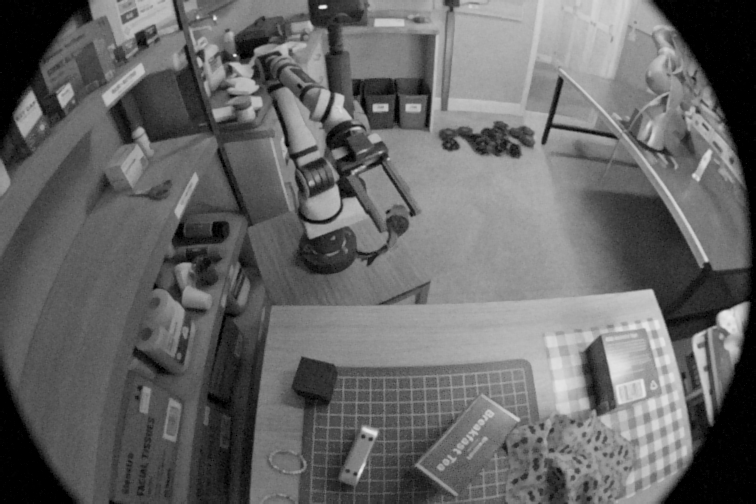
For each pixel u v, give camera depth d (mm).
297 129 741
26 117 308
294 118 733
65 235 741
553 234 1934
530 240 1911
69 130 398
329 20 502
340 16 493
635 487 407
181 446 783
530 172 2309
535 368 617
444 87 2668
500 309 707
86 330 582
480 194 2163
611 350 544
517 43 2273
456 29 2246
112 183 859
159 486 636
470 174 2291
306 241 1007
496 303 717
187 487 704
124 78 524
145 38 621
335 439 556
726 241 913
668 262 1746
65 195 729
